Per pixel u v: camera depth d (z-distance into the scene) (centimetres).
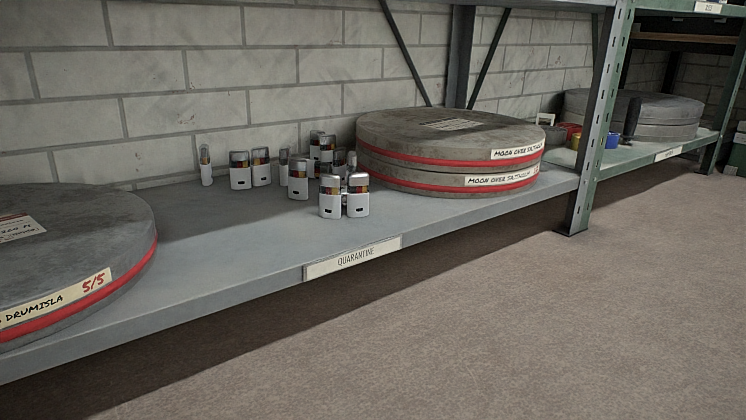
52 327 46.6
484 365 65.9
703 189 141.3
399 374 63.6
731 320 78.3
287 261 62.2
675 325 76.4
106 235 56.7
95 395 58.2
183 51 83.7
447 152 82.7
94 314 50.1
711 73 195.2
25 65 70.7
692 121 134.8
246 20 88.8
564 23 151.1
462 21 121.3
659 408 59.7
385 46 110.5
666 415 58.7
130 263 54.2
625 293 84.9
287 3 92.7
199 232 69.3
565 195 131.9
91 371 62.0
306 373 63.1
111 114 79.8
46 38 71.3
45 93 73.3
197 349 66.8
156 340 68.2
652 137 133.4
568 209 109.1
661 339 72.9
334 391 60.3
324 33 99.7
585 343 71.3
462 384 62.3
